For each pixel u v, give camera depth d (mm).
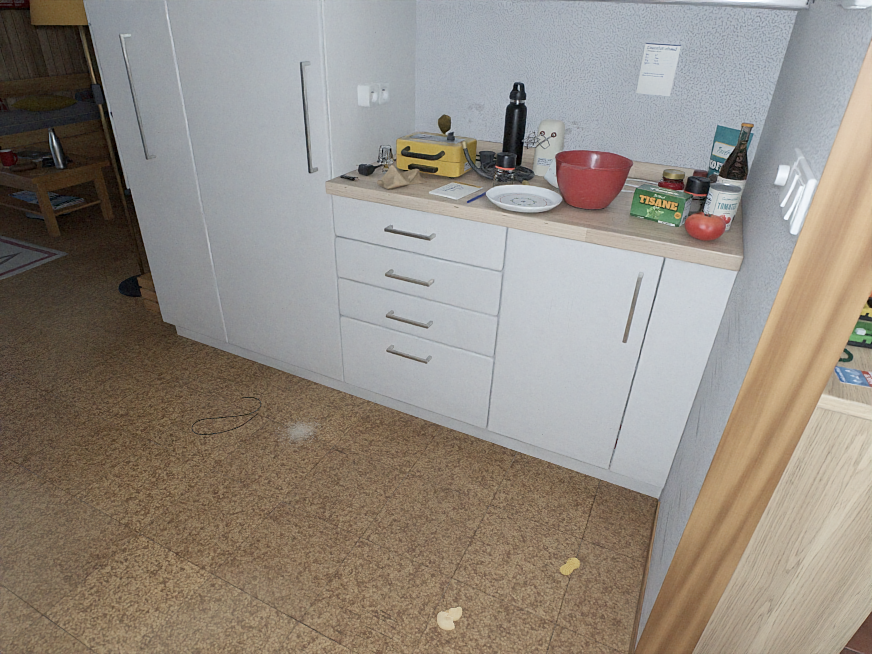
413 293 1794
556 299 1577
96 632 1362
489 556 1599
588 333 1580
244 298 2178
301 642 1363
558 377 1693
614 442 1711
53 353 2436
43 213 3528
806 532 1029
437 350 1858
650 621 1193
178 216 2133
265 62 1647
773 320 802
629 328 1475
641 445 1671
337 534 1650
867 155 665
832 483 964
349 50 1660
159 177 2082
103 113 2568
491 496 1798
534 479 1869
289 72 1626
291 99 1666
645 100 1758
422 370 1930
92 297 2905
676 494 1357
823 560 1039
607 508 1767
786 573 1089
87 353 2444
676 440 1609
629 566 1580
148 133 2002
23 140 4738
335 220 1801
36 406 2115
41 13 2208
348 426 2076
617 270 1459
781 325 800
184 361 2415
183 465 1873
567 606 1468
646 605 1324
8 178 3451
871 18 653
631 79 1748
